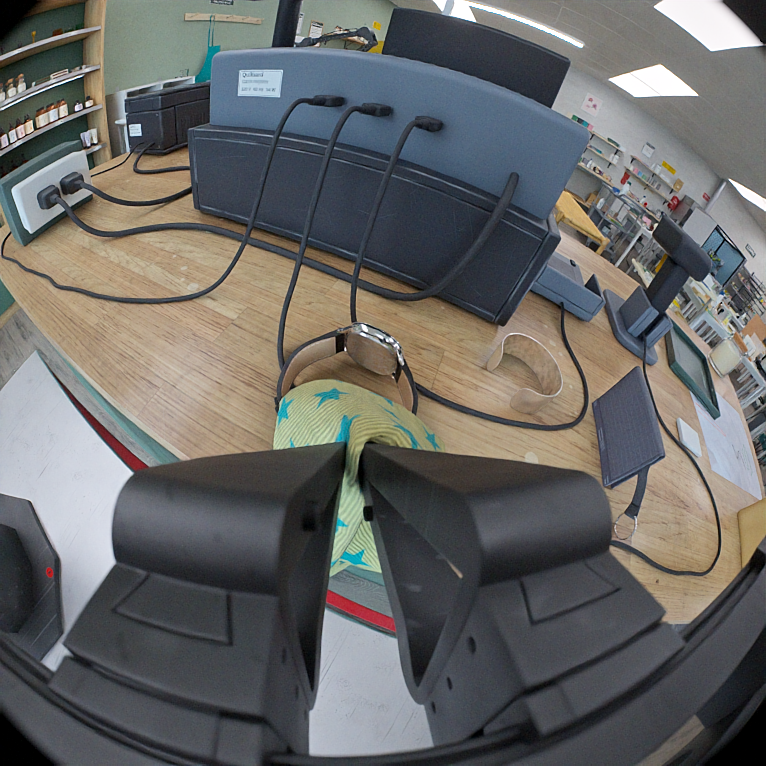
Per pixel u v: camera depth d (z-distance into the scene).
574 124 0.136
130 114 0.333
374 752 0.141
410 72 0.148
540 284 0.312
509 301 0.240
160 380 0.169
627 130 3.417
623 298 0.417
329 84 0.169
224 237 0.267
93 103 0.871
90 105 0.833
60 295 0.183
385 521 0.071
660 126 2.942
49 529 0.177
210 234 0.267
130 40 0.770
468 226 0.208
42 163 0.169
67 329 0.167
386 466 0.063
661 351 0.355
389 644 0.218
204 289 0.213
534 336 0.276
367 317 0.239
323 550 0.061
